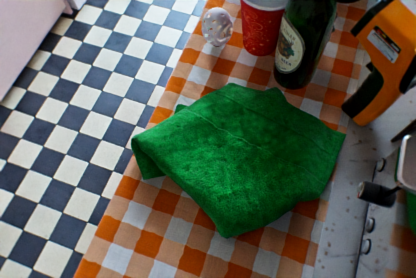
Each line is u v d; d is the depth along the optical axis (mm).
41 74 1587
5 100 1534
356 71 491
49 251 1264
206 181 395
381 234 331
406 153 276
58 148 1433
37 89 1554
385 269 299
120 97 1527
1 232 1296
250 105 446
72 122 1481
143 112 1494
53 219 1312
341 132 453
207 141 428
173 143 419
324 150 435
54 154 1422
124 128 1464
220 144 428
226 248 396
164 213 414
